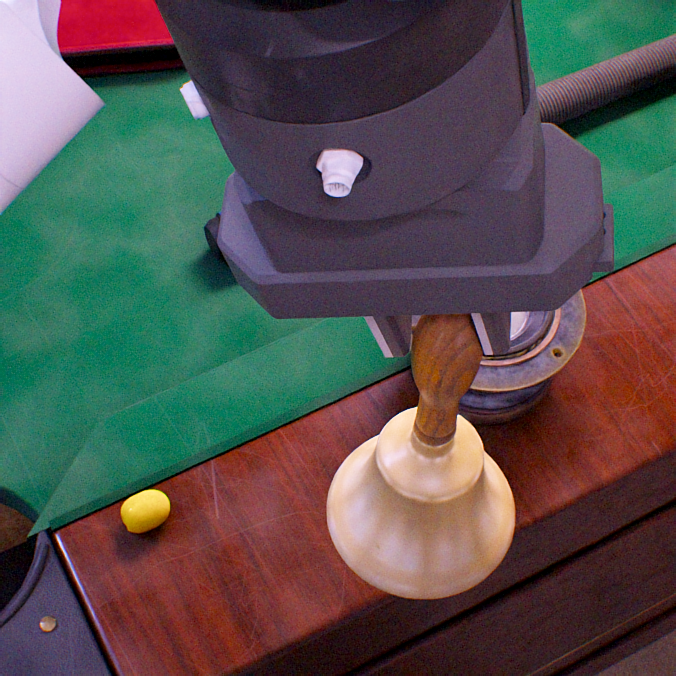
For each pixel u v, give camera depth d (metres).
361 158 0.331
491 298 0.414
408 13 0.294
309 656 0.680
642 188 0.819
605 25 0.957
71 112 0.262
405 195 0.344
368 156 0.328
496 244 0.391
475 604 0.804
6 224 0.856
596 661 1.045
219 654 0.655
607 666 1.106
